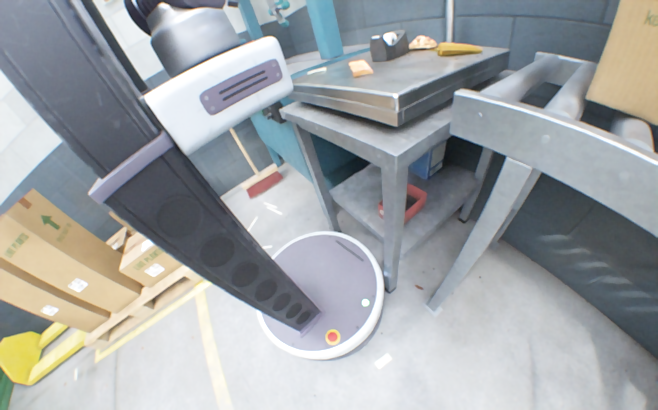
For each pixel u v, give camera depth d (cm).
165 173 18.9
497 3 35.6
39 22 6.6
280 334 63.5
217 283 30.3
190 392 74.5
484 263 79.1
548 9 26.8
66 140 11.9
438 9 50.2
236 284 33.2
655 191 8.3
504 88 21.3
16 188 77.7
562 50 30.0
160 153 17.5
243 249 30.9
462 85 33.4
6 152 65.6
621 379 29.9
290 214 137.1
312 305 56.9
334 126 42.5
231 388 73.3
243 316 96.3
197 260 26.1
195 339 93.2
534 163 19.4
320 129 47.0
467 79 33.1
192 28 16.4
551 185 51.8
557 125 14.9
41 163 83.8
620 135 11.2
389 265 65.5
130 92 14.6
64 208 106.0
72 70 10.0
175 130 18.0
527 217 66.1
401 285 85.8
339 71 48.0
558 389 39.6
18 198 80.8
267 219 140.4
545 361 47.0
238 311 99.0
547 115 15.6
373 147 33.6
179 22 15.5
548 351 48.5
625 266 35.2
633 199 10.4
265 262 35.6
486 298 69.8
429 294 79.3
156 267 103.7
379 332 75.6
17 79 7.3
